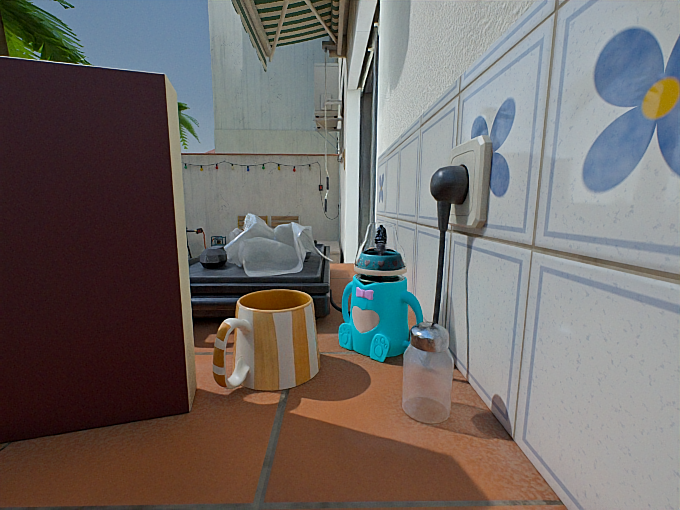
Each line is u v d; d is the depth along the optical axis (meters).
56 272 0.233
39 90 0.215
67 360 0.243
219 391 0.309
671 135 0.131
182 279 0.264
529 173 0.225
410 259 0.557
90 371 0.249
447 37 0.426
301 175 4.870
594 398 0.169
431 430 0.256
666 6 0.133
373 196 2.074
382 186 0.855
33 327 0.234
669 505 0.132
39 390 0.241
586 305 0.175
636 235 0.146
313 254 0.748
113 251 0.241
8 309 0.228
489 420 0.269
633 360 0.148
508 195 0.251
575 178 0.183
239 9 2.132
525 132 0.229
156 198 0.244
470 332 0.319
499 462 0.225
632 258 0.148
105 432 0.253
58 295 0.235
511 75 0.247
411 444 0.241
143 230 0.245
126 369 0.256
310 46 7.302
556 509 0.190
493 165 0.274
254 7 2.344
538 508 0.191
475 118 0.308
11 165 0.217
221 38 7.239
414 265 0.530
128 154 0.235
